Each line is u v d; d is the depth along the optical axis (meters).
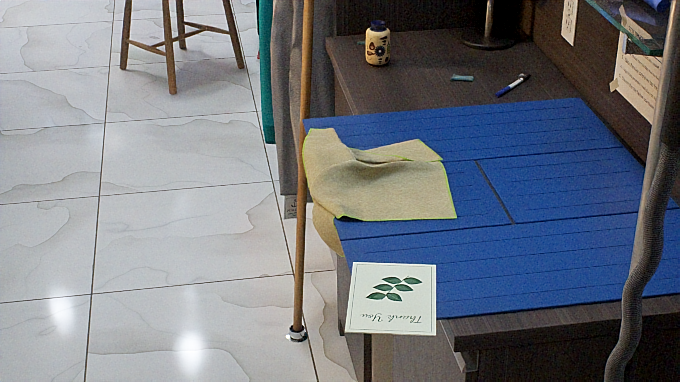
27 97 4.398
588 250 1.617
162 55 4.392
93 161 3.873
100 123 4.166
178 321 2.987
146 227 3.450
